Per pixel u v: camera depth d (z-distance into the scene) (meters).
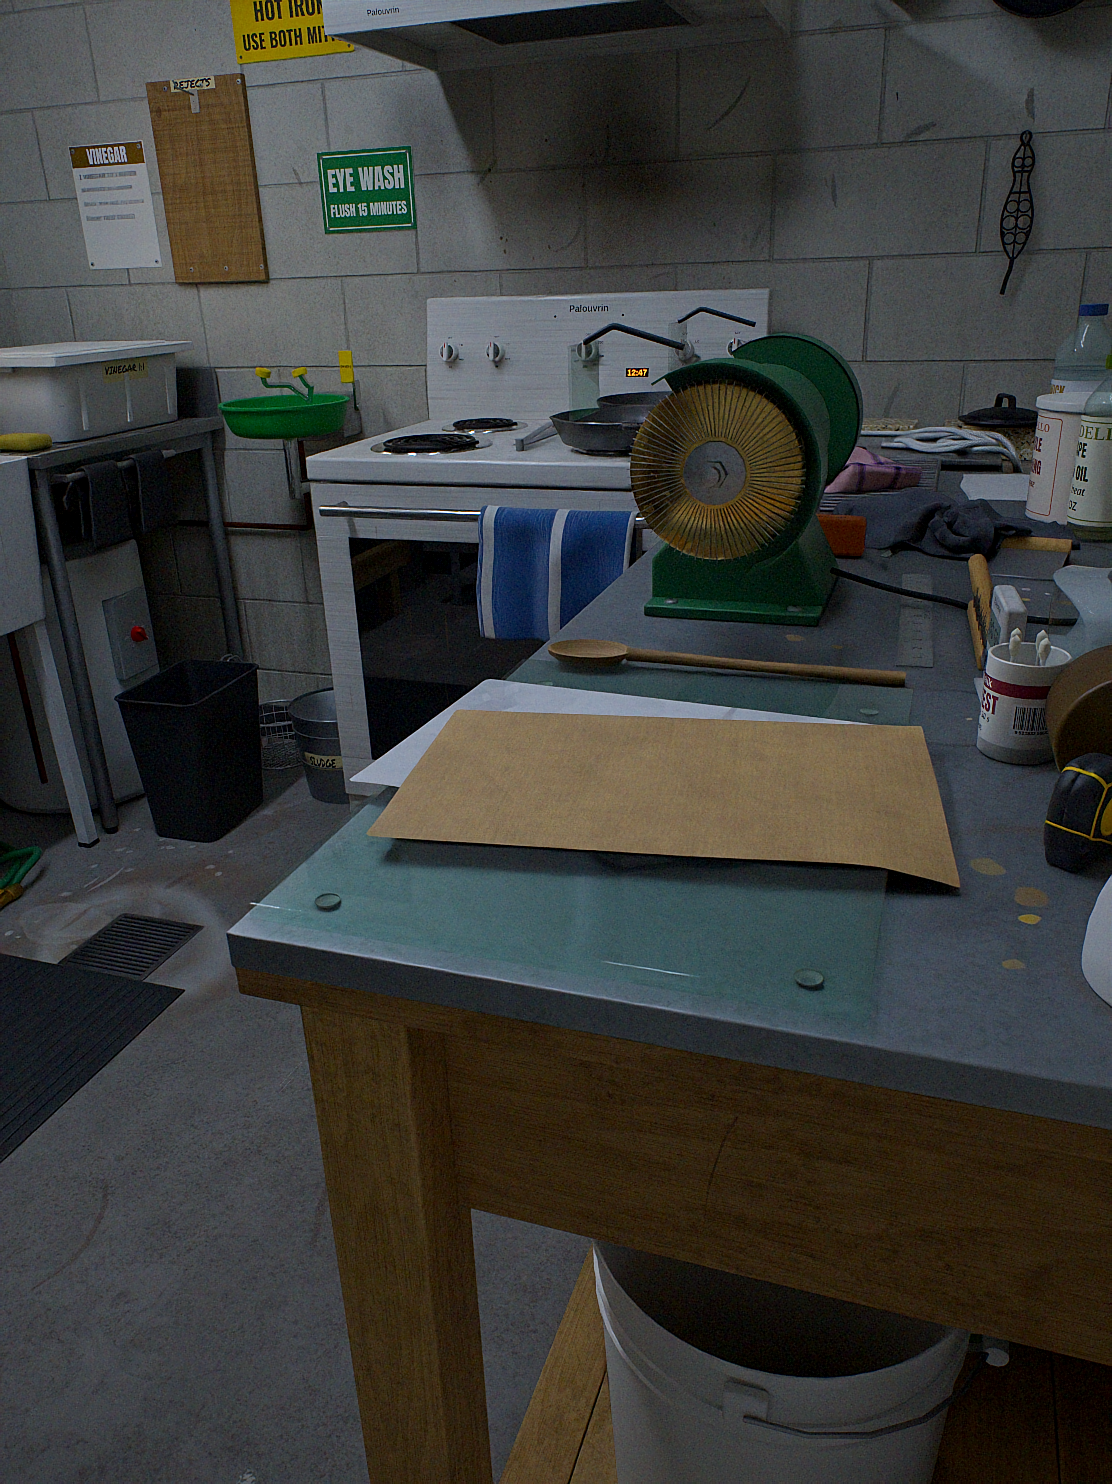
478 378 2.488
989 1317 0.594
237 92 2.563
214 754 2.590
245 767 2.731
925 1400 0.785
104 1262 1.520
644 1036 0.529
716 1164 0.615
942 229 2.227
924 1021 0.505
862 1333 1.041
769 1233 0.621
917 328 2.309
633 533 1.906
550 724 0.809
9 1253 1.540
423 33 2.219
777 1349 1.105
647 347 2.353
